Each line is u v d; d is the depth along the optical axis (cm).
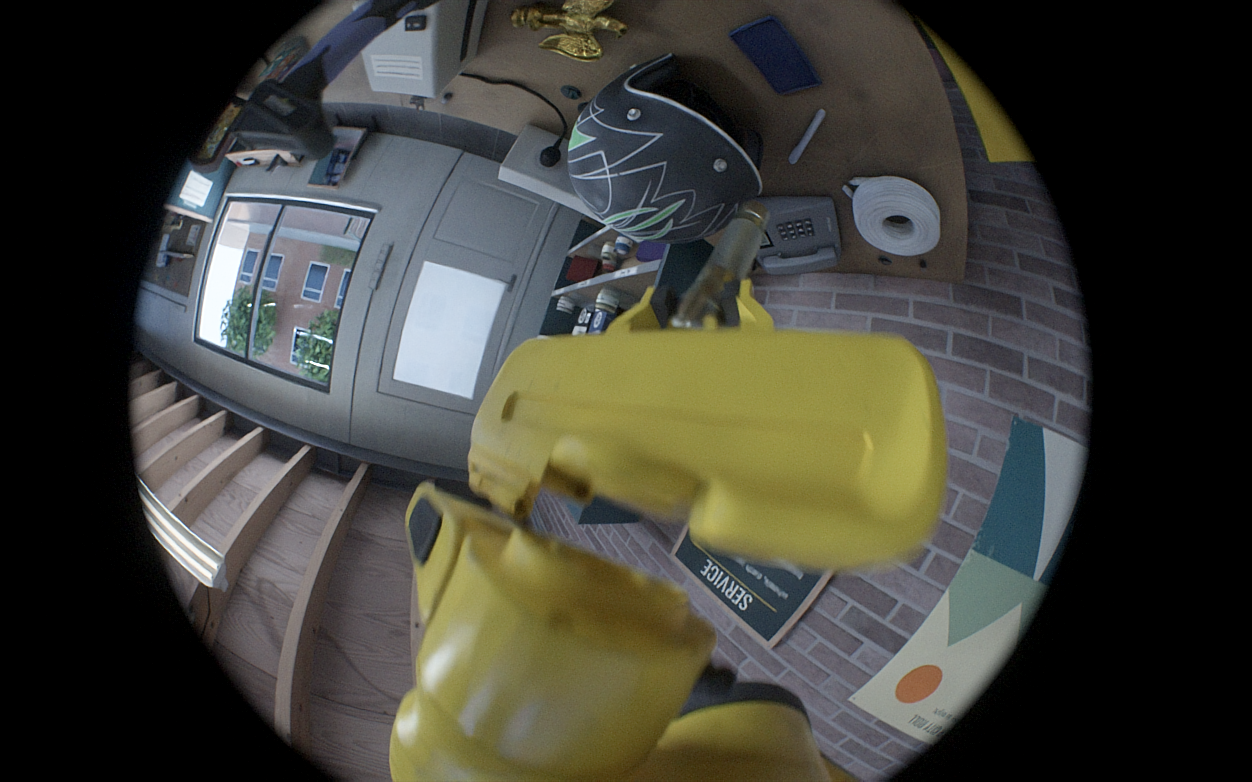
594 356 11.9
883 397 5.3
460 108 31.6
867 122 13.1
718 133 16.8
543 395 12.0
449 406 206.7
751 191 22.9
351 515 119.9
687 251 79.9
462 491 215.6
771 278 73.2
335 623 51.6
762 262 55.4
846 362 6.4
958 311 24.3
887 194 19.4
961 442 22.3
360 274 146.5
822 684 24.8
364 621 65.0
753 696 6.6
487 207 181.4
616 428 9.5
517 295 211.3
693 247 80.5
